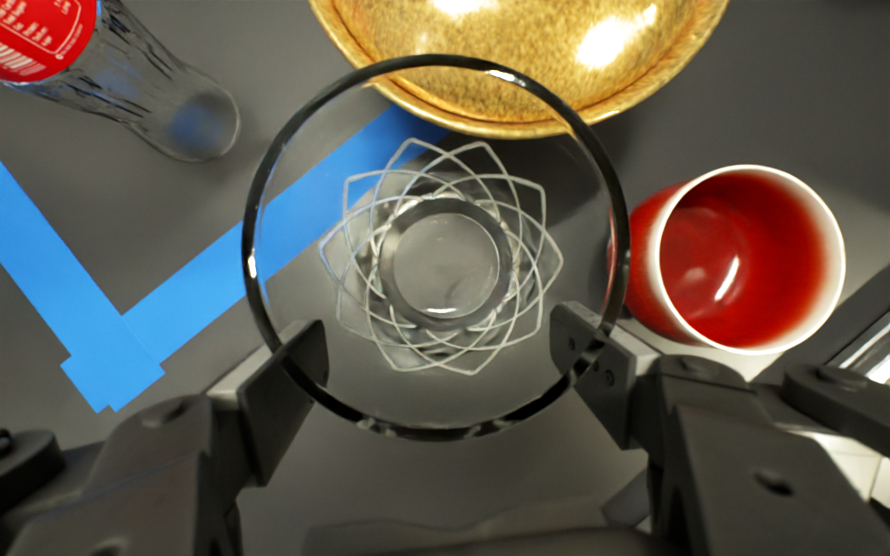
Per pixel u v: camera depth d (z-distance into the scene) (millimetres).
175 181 184
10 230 182
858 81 186
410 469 178
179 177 184
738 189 149
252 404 58
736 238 166
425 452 178
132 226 183
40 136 185
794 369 52
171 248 182
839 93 186
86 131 185
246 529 177
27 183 184
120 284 182
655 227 130
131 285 182
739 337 147
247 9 188
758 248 160
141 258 182
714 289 170
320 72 186
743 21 188
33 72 104
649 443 59
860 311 181
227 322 181
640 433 61
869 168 185
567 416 179
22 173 184
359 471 178
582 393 82
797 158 185
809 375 51
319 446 178
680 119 185
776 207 144
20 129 185
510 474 178
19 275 181
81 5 103
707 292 171
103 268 182
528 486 178
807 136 185
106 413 179
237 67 186
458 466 178
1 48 94
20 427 179
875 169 184
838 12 188
